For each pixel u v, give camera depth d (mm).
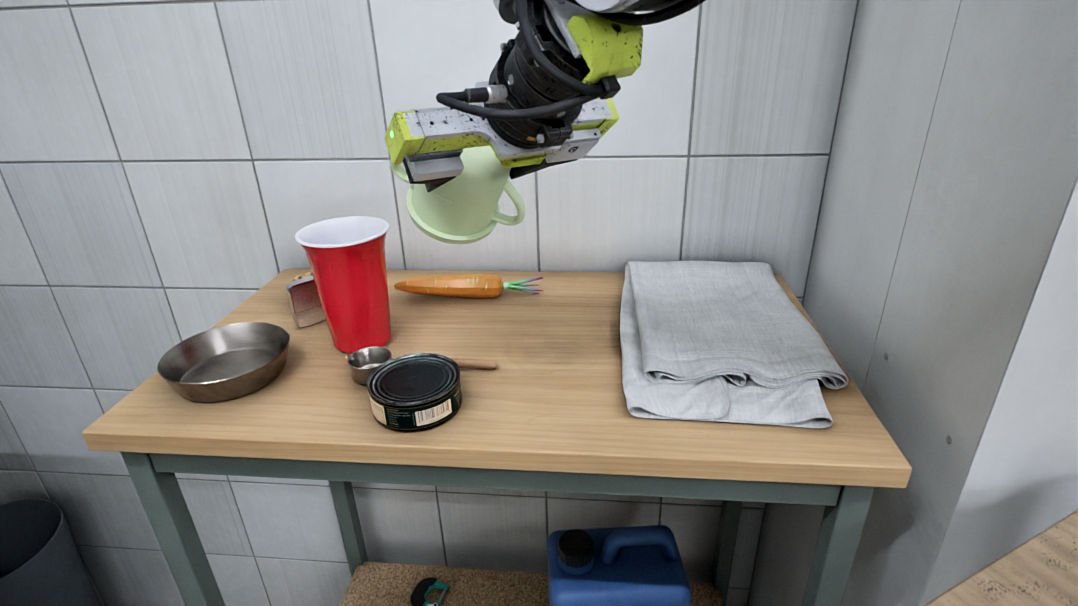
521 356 636
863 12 659
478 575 1073
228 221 871
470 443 508
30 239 920
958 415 474
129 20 761
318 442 517
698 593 1026
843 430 508
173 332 970
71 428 1089
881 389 603
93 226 898
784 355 598
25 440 1115
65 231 907
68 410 1070
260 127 805
